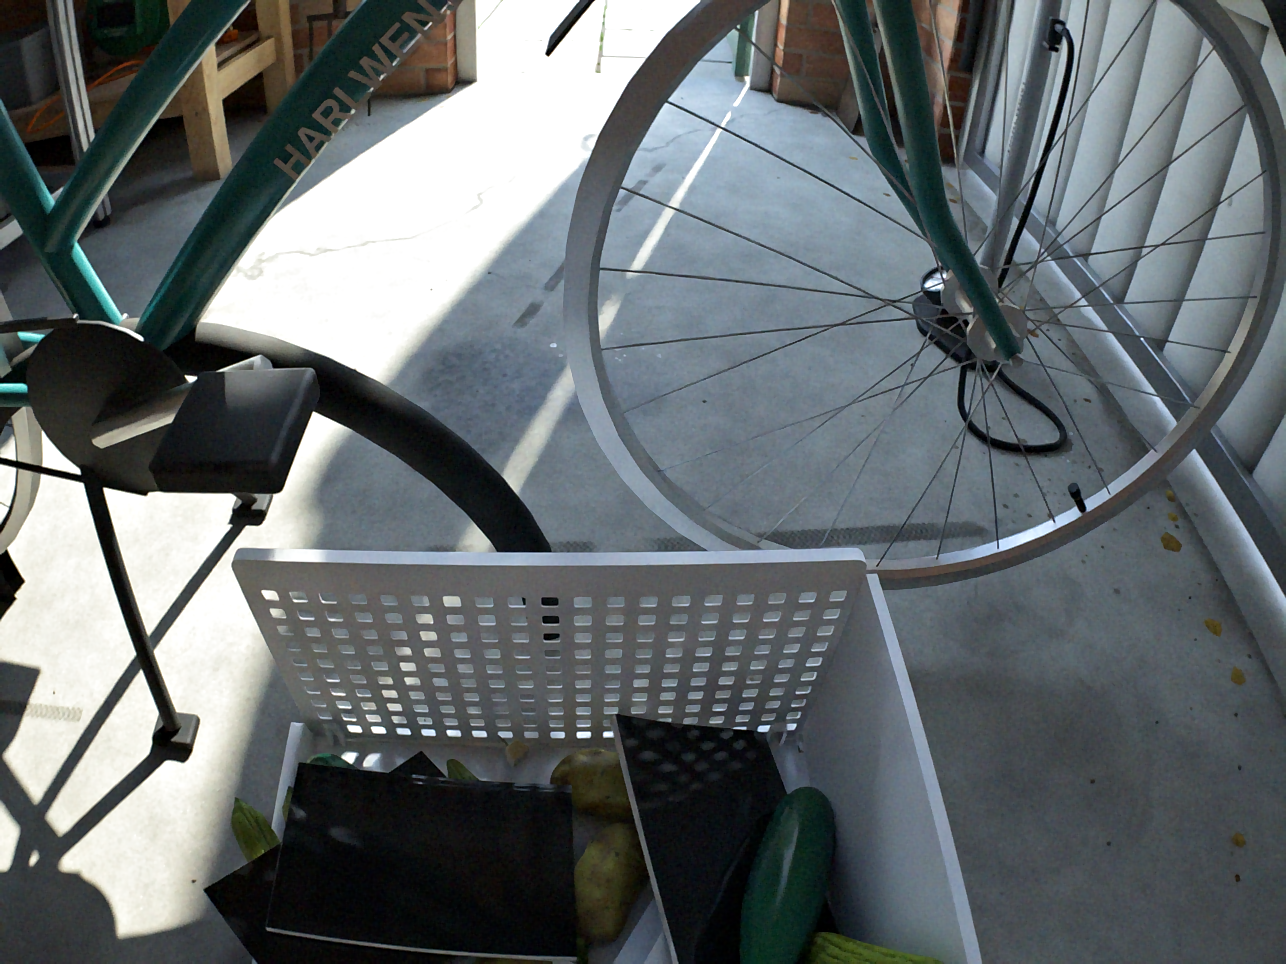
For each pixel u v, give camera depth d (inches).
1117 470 38.78
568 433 38.99
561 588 20.86
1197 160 37.95
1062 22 33.58
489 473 25.34
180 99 58.77
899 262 54.67
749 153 69.21
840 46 78.15
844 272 52.85
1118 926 20.72
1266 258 20.58
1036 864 22.94
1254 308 21.85
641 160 66.36
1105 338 49.21
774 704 28.18
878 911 18.22
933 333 46.68
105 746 24.32
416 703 24.32
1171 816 23.74
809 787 23.16
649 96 17.54
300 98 16.70
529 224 55.99
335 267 50.81
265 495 34.12
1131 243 46.07
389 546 33.02
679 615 31.14
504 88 82.60
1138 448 40.28
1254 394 34.64
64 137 78.40
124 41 61.75
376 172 63.46
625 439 24.32
